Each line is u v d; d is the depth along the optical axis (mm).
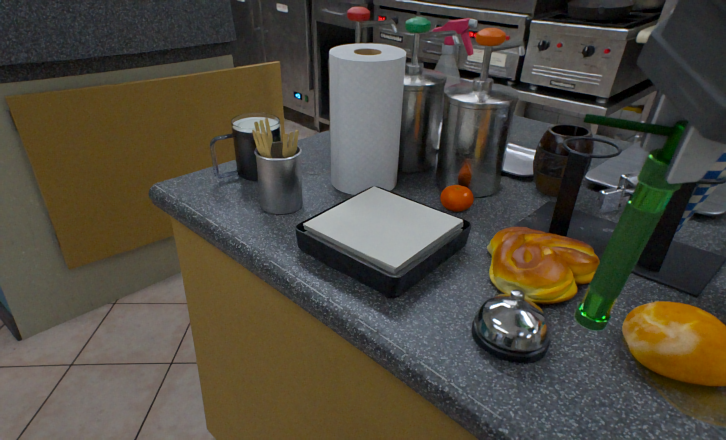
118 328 1911
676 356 548
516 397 542
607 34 2133
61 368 1756
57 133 1654
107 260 1957
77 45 1596
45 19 1533
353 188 915
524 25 2346
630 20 2211
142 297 2059
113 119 1735
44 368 1758
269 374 924
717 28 334
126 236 1923
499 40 821
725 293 702
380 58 818
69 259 1831
